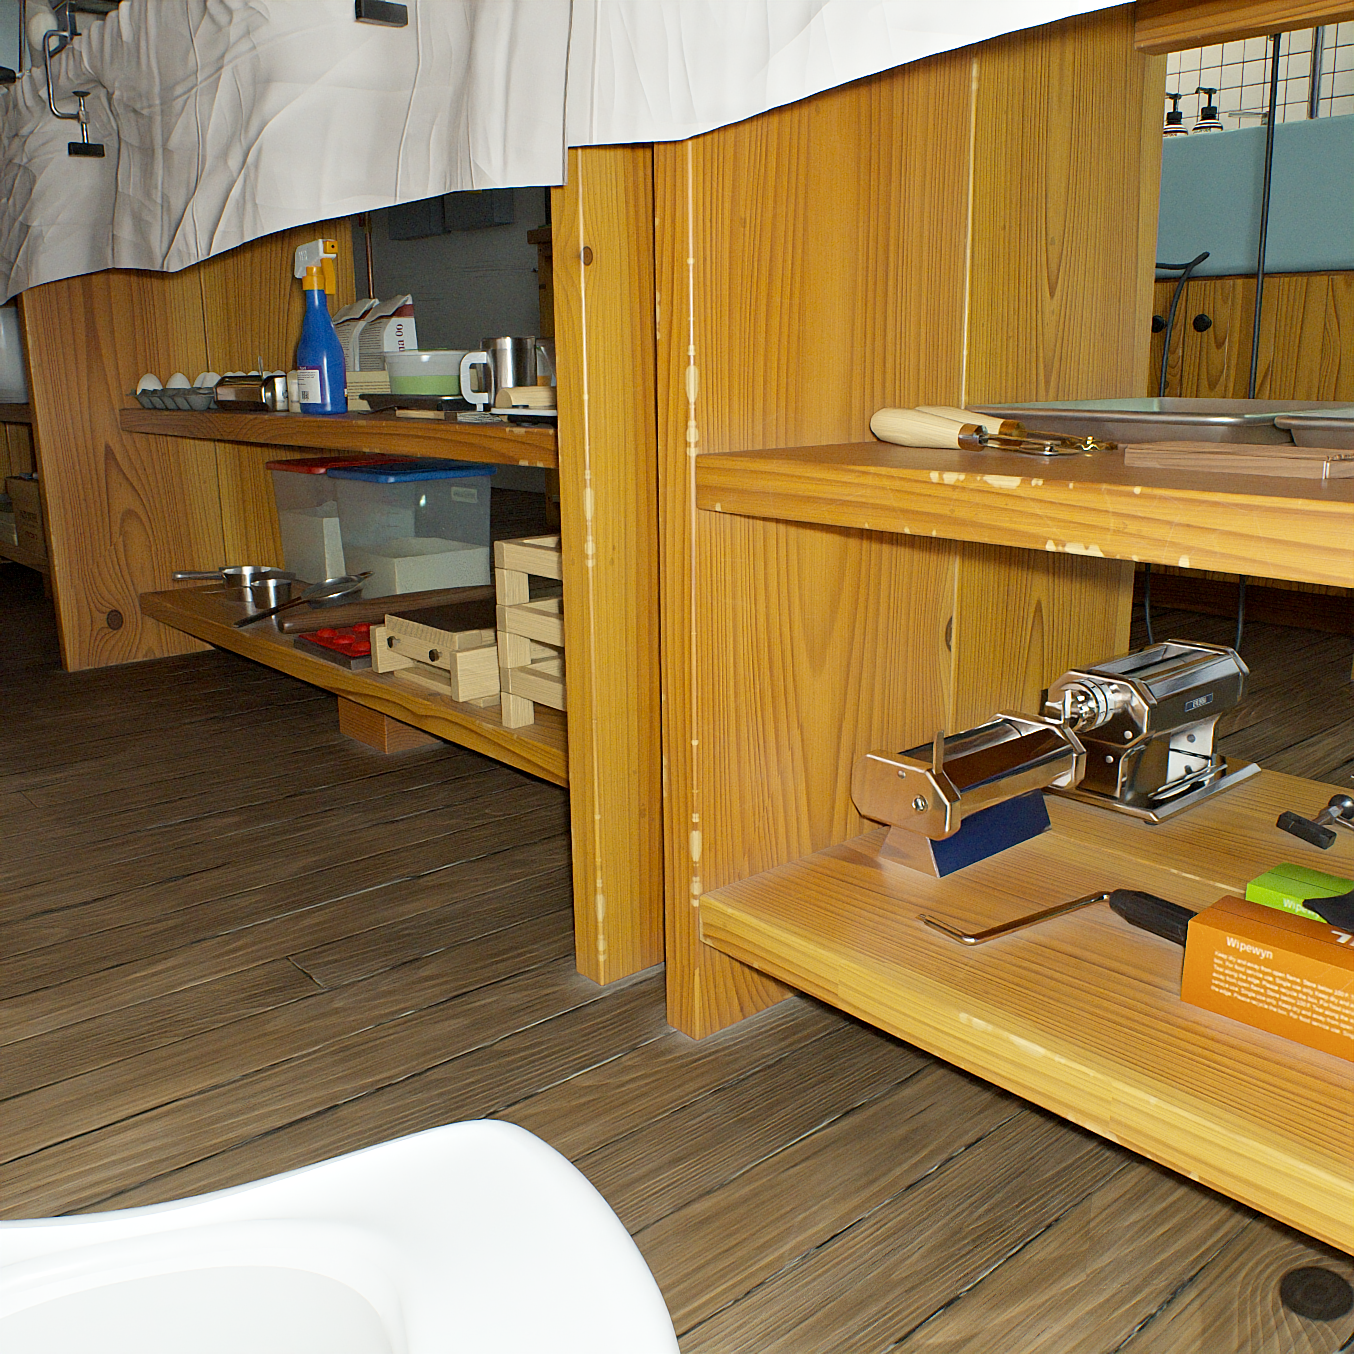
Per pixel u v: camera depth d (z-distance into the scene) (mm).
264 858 1349
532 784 1578
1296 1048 716
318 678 1711
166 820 1465
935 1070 930
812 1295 704
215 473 2293
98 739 1790
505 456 1277
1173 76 2910
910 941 860
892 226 952
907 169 952
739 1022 1003
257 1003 1039
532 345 1519
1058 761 1019
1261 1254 727
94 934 1168
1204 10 1063
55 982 1075
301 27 1136
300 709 1935
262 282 2285
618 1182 806
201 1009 1030
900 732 1069
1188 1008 764
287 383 1802
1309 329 2256
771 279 881
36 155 1749
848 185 914
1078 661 1238
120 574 2213
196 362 2234
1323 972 703
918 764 945
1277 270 2283
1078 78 1074
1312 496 568
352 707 1758
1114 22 1095
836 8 639
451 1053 962
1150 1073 695
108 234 1652
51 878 1298
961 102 979
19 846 1387
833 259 917
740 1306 697
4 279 1900
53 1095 905
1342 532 548
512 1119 876
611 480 971
